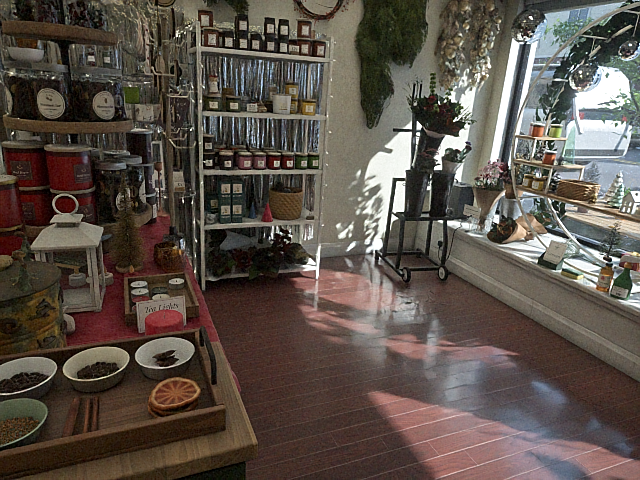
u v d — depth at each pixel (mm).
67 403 545
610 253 2987
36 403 510
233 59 2865
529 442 1768
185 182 2861
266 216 2874
